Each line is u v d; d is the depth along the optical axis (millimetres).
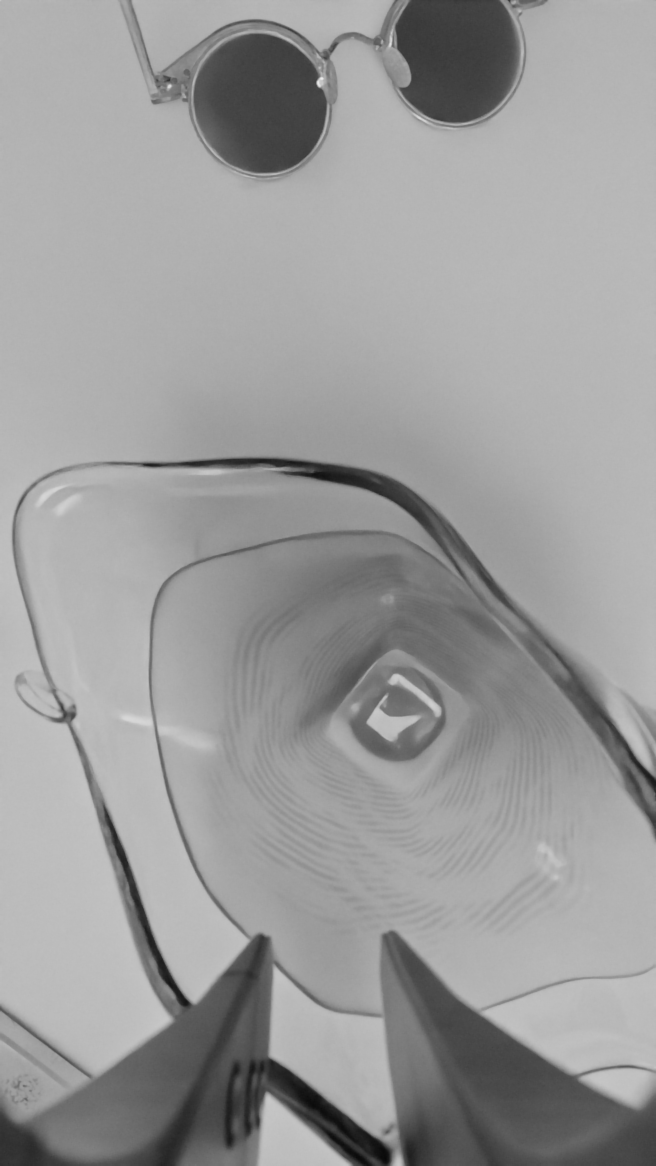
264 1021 117
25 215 257
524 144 266
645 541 285
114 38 253
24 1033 283
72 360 263
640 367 278
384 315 269
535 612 284
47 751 276
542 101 265
